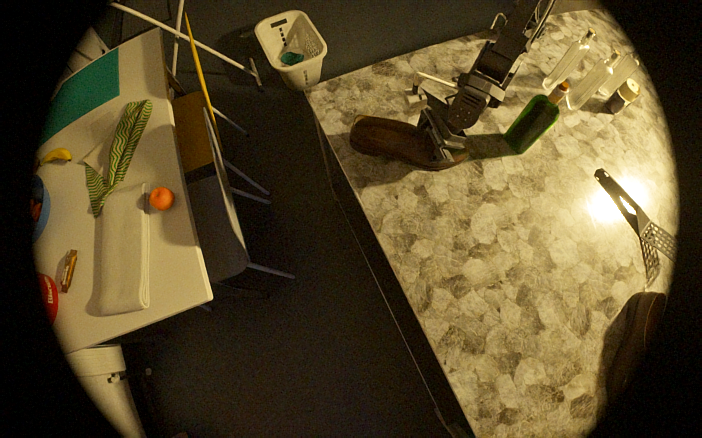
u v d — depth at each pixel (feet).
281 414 3.883
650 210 2.091
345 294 4.446
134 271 2.142
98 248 2.281
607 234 2.032
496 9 6.658
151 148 2.605
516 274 1.951
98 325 2.063
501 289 1.919
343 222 4.834
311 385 4.019
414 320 3.602
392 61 2.602
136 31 6.647
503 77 1.581
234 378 4.046
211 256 3.185
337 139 2.327
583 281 1.920
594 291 1.893
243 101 5.709
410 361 4.114
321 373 4.074
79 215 2.387
